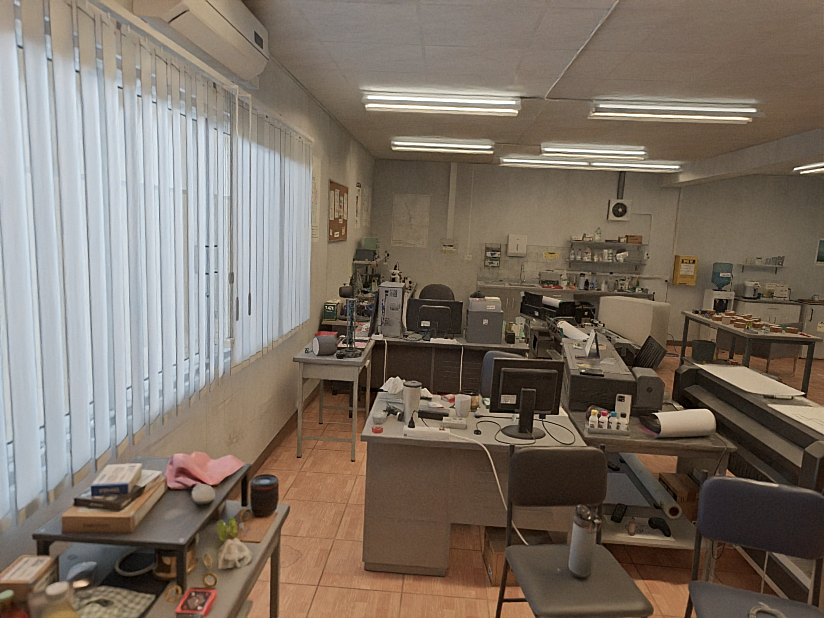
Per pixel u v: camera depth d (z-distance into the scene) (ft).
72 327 5.645
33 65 4.963
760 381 10.279
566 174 29.123
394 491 8.907
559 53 10.902
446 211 29.747
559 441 8.504
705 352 22.969
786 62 10.886
